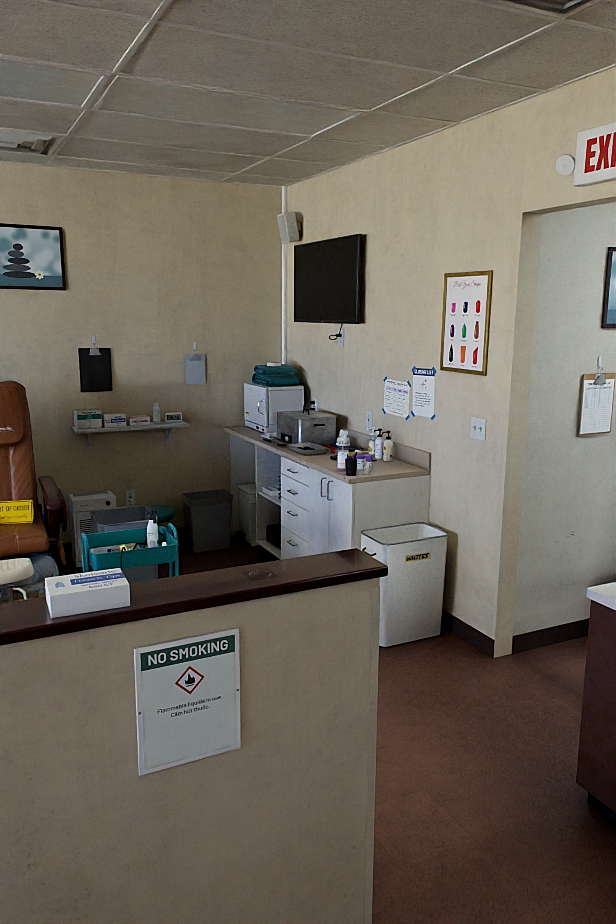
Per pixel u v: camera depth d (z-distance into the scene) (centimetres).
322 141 415.3
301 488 462.0
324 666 180.1
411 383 433.2
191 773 169.2
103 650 154.2
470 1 229.0
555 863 244.4
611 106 292.8
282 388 540.6
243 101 337.4
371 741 191.0
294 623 173.9
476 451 384.7
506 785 283.5
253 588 165.5
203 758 169.8
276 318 582.7
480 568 390.1
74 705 153.7
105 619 151.0
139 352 540.1
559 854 248.4
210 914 178.8
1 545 392.5
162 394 553.6
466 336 382.7
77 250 508.4
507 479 367.4
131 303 531.0
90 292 517.3
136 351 539.0
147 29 252.7
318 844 189.7
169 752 164.5
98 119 372.7
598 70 294.7
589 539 401.9
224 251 554.1
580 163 302.2
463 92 322.8
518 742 311.6
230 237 554.1
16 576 353.5
